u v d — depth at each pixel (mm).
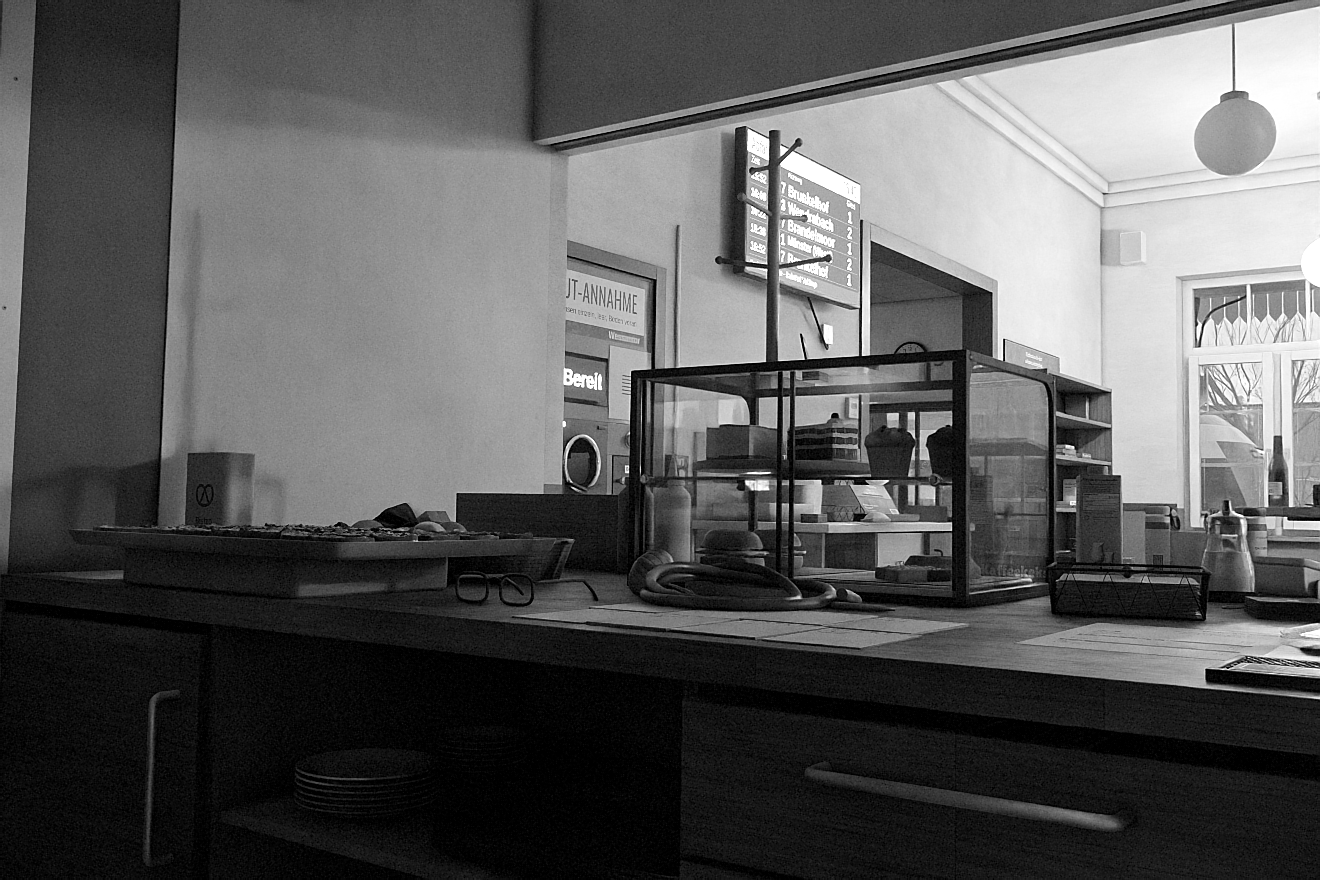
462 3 2861
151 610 1705
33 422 2021
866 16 2523
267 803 1673
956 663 1024
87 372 2099
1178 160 8058
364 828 1554
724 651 1151
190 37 2272
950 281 6556
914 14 2459
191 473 2170
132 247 2172
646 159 4195
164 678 1682
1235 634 1316
